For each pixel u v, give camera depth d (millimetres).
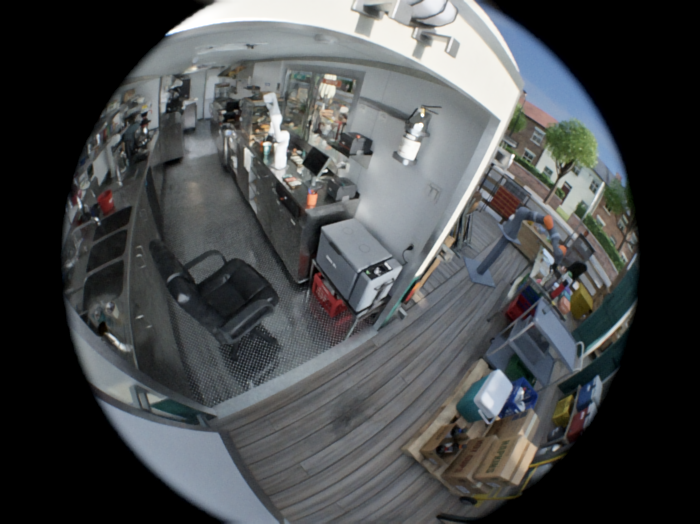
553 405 1613
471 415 1346
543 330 1330
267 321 1843
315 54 1447
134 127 1566
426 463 1120
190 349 1443
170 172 3064
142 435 242
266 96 1515
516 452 723
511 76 507
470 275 2944
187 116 4234
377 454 1255
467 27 275
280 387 1484
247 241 2413
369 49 862
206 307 893
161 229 2170
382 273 1459
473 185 1028
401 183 1419
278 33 708
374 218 1732
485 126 852
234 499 434
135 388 416
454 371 1885
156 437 308
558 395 1726
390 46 279
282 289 2109
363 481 1071
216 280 1391
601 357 1200
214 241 2285
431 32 246
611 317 1621
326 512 817
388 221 1626
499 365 1837
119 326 621
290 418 1337
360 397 1575
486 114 817
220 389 1323
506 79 516
